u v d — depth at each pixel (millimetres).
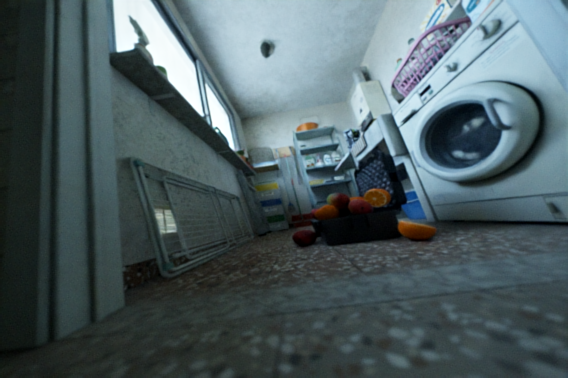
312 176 2736
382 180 800
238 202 1605
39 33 357
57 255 281
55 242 284
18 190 293
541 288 218
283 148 2832
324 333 192
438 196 885
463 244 458
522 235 464
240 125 2894
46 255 275
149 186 669
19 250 274
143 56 623
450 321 183
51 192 301
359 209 707
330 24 1707
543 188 512
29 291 261
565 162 460
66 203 308
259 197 2405
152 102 808
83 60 406
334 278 349
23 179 297
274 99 2644
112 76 632
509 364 129
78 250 308
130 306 352
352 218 683
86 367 191
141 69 667
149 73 687
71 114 352
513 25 488
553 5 360
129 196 576
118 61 626
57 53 359
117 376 172
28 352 238
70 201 315
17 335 250
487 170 603
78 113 366
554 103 453
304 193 2696
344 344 172
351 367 145
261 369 156
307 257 562
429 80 766
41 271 267
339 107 2918
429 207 984
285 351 174
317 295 283
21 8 374
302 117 2933
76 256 303
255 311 260
